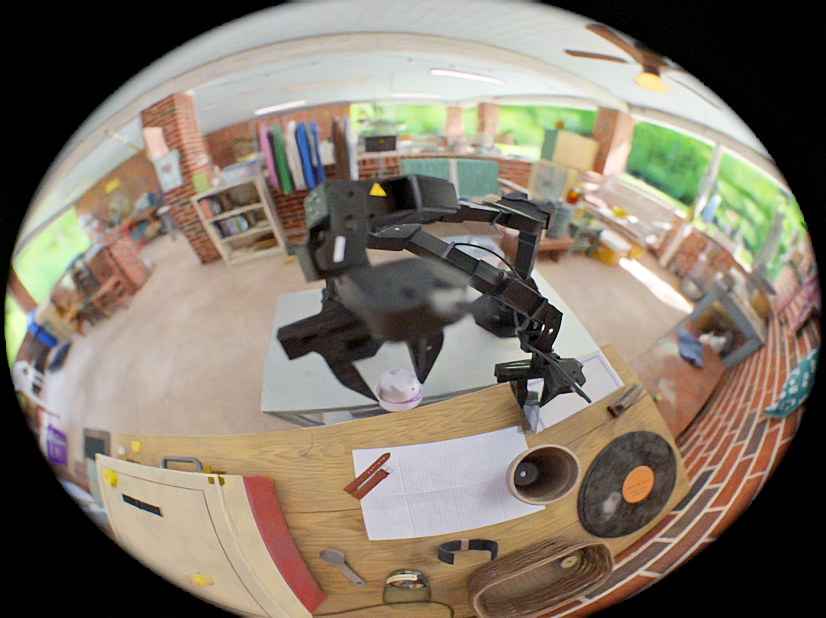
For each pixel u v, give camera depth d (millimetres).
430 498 298
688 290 1700
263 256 2081
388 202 178
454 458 351
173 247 2624
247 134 3984
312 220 172
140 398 965
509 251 1927
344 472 330
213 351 1312
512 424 392
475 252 1700
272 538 171
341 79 1954
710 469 176
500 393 440
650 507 185
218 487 169
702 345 703
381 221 200
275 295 1687
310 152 1457
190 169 1202
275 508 241
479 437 378
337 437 378
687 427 541
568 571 123
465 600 108
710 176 823
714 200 1018
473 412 415
